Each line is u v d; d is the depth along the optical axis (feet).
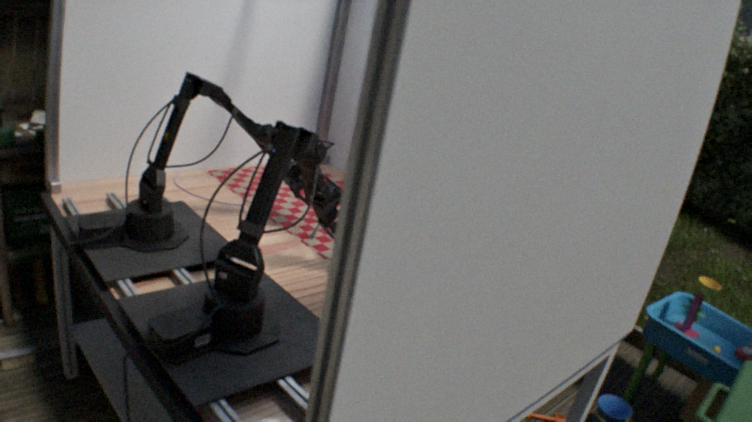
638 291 4.672
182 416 3.126
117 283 4.091
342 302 2.028
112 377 5.752
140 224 4.575
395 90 1.718
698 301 7.933
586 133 2.733
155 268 4.341
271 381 3.430
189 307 3.650
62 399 6.192
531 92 2.241
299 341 3.857
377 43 1.737
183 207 5.498
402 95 1.747
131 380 5.791
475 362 2.887
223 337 3.671
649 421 8.010
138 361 3.579
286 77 7.247
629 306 4.652
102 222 4.482
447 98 1.899
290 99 7.434
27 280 8.260
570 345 3.895
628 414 7.458
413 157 1.901
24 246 7.155
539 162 2.508
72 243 4.337
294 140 3.739
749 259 16.455
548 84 2.308
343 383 2.150
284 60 7.117
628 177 3.392
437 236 2.182
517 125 2.263
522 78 2.158
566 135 2.591
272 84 7.145
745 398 3.114
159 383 3.338
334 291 2.059
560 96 2.415
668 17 2.960
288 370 3.543
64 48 5.166
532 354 3.423
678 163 4.096
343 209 1.957
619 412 7.671
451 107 1.932
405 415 2.604
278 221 5.912
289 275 4.920
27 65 7.314
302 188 5.621
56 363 6.757
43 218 7.335
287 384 3.469
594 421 7.593
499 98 2.105
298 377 3.680
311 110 7.748
